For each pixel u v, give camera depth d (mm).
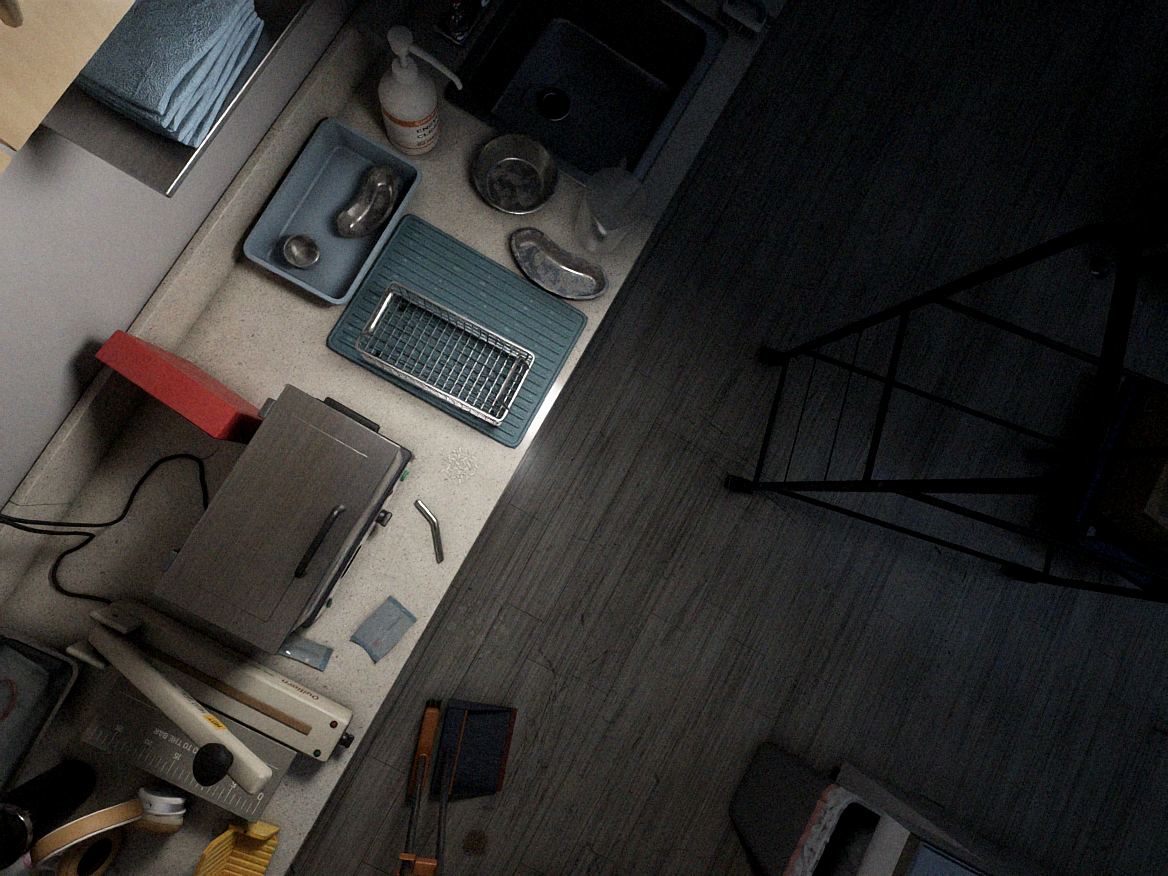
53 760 981
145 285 920
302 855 1859
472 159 1170
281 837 1029
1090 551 1470
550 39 1415
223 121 638
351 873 1878
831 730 2173
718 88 1269
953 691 2264
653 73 1442
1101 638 2387
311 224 1110
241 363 1074
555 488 2072
